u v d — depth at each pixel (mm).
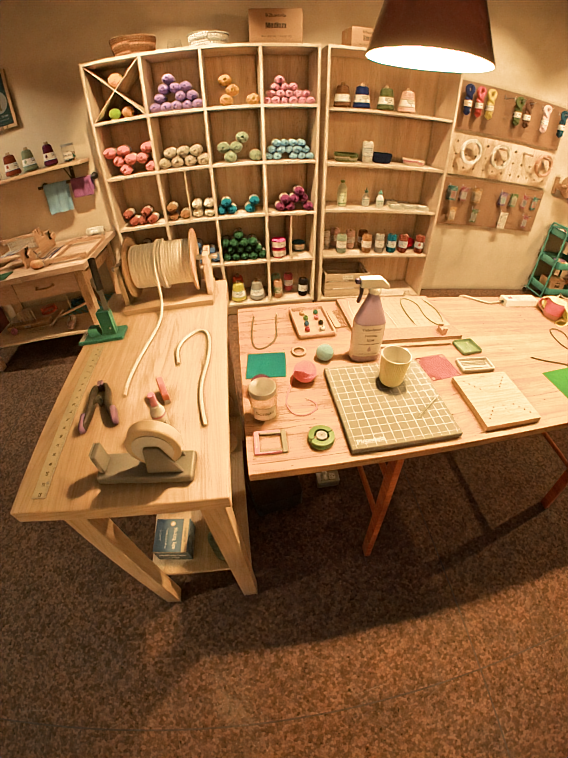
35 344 2465
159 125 1795
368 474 1584
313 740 830
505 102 1845
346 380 933
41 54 1309
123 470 577
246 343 1097
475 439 797
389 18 408
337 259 2715
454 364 1017
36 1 1082
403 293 2740
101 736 796
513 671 925
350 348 1012
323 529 1388
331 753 799
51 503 542
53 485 570
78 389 765
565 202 2472
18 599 1100
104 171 1717
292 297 2641
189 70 1587
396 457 781
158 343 900
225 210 2080
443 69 558
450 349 1075
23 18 1127
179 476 572
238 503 1265
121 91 1495
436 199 2182
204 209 2262
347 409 853
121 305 1077
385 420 824
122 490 569
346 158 1957
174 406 723
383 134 2024
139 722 846
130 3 1239
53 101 1529
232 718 879
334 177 2224
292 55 1605
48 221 2072
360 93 1689
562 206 2501
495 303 1337
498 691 885
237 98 1758
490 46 398
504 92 1792
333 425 839
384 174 2239
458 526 1369
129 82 1492
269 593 1196
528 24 1435
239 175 2128
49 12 1151
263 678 976
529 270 3002
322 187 2043
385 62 564
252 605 1162
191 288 1105
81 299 2499
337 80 1741
